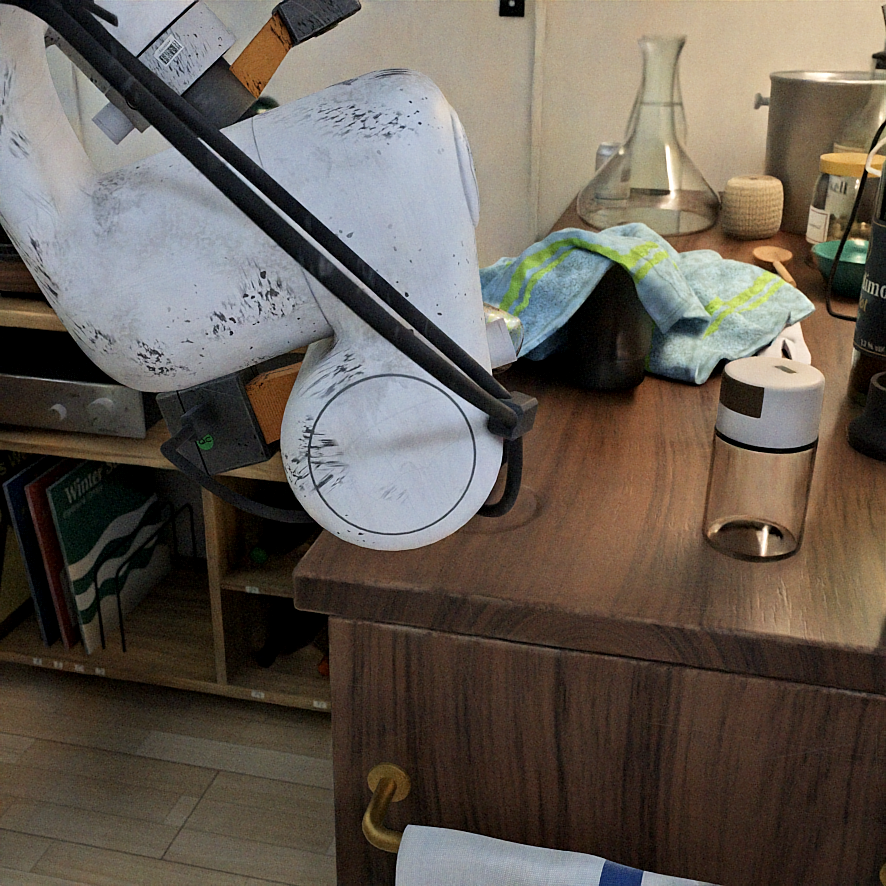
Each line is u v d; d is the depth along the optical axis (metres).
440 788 0.698
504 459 0.406
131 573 2.116
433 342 0.346
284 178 0.340
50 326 1.705
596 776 0.666
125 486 2.095
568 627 0.633
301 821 1.735
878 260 0.872
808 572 0.667
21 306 1.735
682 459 0.818
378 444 0.362
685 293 0.896
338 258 0.331
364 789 0.713
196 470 0.456
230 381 0.491
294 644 2.017
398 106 0.342
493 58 1.824
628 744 0.652
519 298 0.938
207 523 1.786
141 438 1.796
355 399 0.358
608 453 0.827
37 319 1.706
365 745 0.700
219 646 1.873
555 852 0.638
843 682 0.604
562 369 0.999
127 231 0.343
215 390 0.494
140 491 2.147
